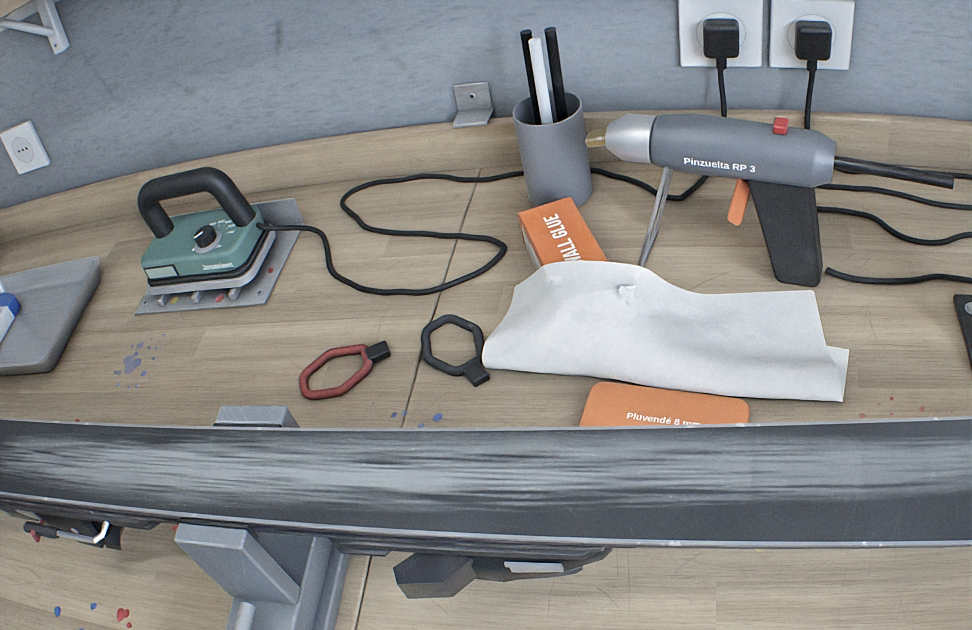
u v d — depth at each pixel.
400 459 0.466
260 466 0.467
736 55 0.741
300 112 0.822
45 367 0.707
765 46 0.762
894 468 0.445
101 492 0.456
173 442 0.481
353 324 0.726
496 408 0.657
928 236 0.767
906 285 0.725
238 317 0.745
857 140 0.818
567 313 0.662
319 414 0.662
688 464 0.455
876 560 0.559
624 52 0.775
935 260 0.745
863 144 0.822
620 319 0.663
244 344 0.720
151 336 0.739
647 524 0.433
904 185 0.818
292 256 0.797
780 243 0.691
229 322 0.741
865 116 0.799
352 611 0.548
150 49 0.721
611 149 0.652
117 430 0.490
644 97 0.820
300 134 0.848
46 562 0.568
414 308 0.734
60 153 0.824
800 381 0.638
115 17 0.674
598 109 0.834
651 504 0.440
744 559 0.566
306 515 0.444
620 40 0.763
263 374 0.694
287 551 0.529
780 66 0.773
